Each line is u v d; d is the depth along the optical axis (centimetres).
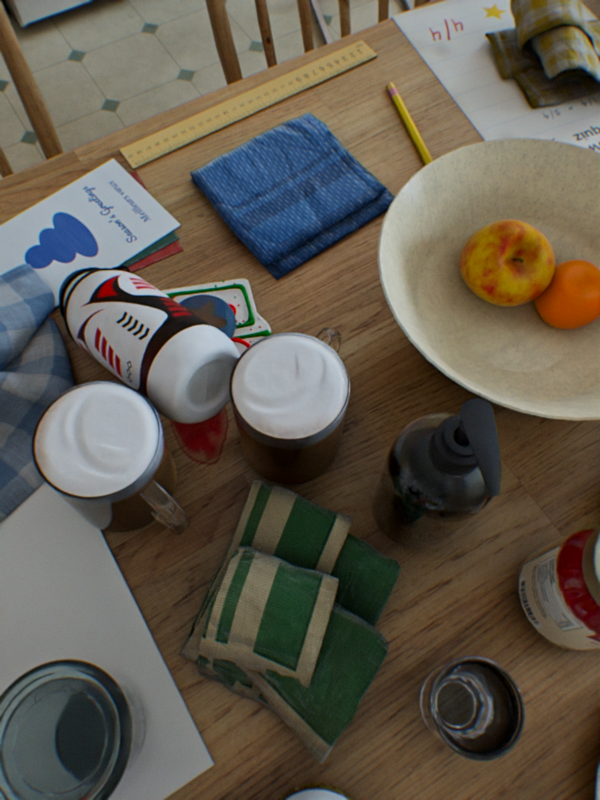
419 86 67.2
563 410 43.1
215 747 41.2
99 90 172.4
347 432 50.5
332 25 184.6
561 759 41.1
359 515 47.7
